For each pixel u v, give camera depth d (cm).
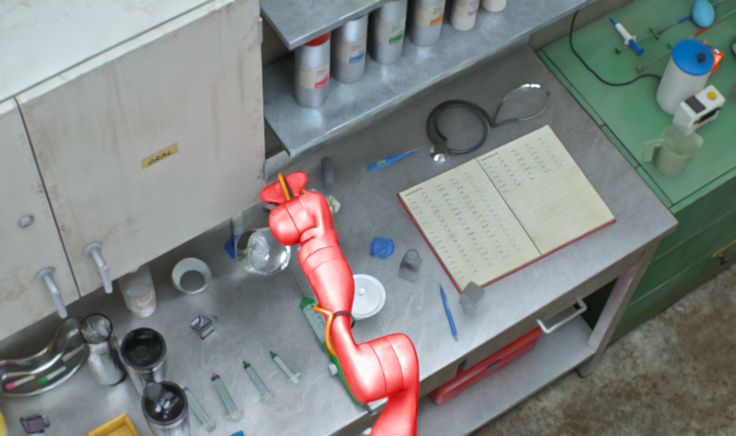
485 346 274.9
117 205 214.8
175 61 192.6
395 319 273.8
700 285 383.5
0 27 184.6
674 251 327.5
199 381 264.6
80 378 263.4
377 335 271.8
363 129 297.3
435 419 337.3
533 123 300.5
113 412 260.1
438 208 286.3
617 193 292.1
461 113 300.8
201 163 220.1
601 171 294.9
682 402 364.3
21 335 267.4
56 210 204.9
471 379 336.1
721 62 322.7
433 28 255.3
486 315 275.3
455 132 298.1
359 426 274.0
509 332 277.3
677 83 303.3
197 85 201.1
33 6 186.8
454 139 297.1
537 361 346.9
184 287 274.6
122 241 225.3
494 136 298.1
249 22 195.8
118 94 190.6
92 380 263.3
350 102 252.3
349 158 293.2
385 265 280.1
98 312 271.1
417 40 258.7
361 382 194.6
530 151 295.0
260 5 220.3
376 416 275.4
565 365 346.7
